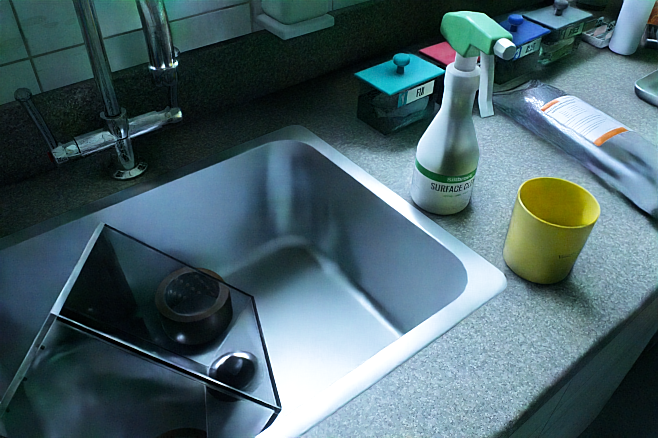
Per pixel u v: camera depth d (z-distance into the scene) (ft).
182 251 2.501
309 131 2.551
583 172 2.349
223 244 2.648
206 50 2.462
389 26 3.101
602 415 4.685
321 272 2.746
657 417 4.670
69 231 2.069
